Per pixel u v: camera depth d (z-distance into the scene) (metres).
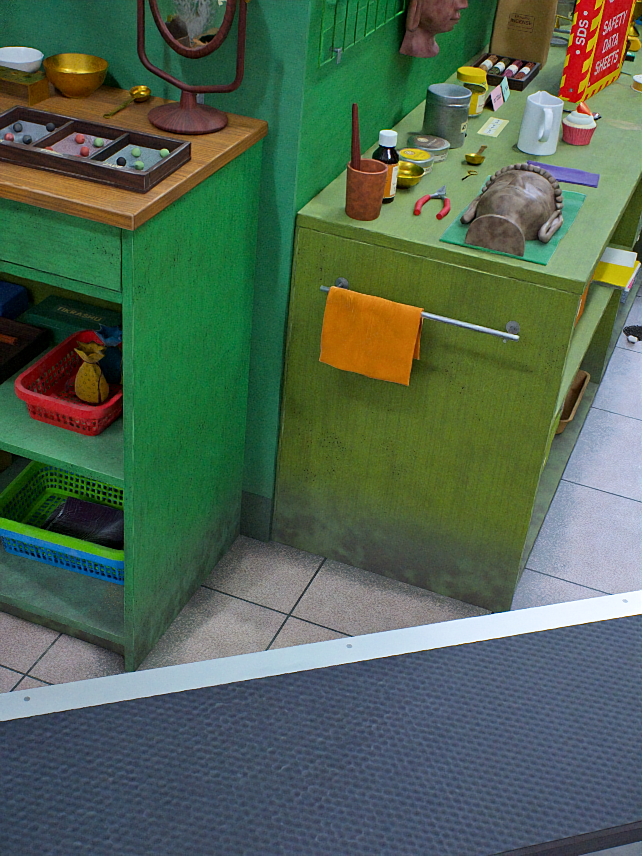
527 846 1.347
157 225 1.683
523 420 2.050
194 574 2.219
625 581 2.386
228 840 1.320
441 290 1.988
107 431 1.962
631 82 2.812
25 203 1.650
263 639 2.163
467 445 2.117
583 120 2.387
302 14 1.835
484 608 2.282
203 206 1.811
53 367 2.114
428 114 2.318
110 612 2.086
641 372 3.099
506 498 2.141
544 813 1.388
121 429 1.970
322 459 2.252
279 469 2.304
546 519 2.536
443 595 2.305
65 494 2.322
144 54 1.884
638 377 3.076
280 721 1.471
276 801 1.369
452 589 2.288
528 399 2.027
